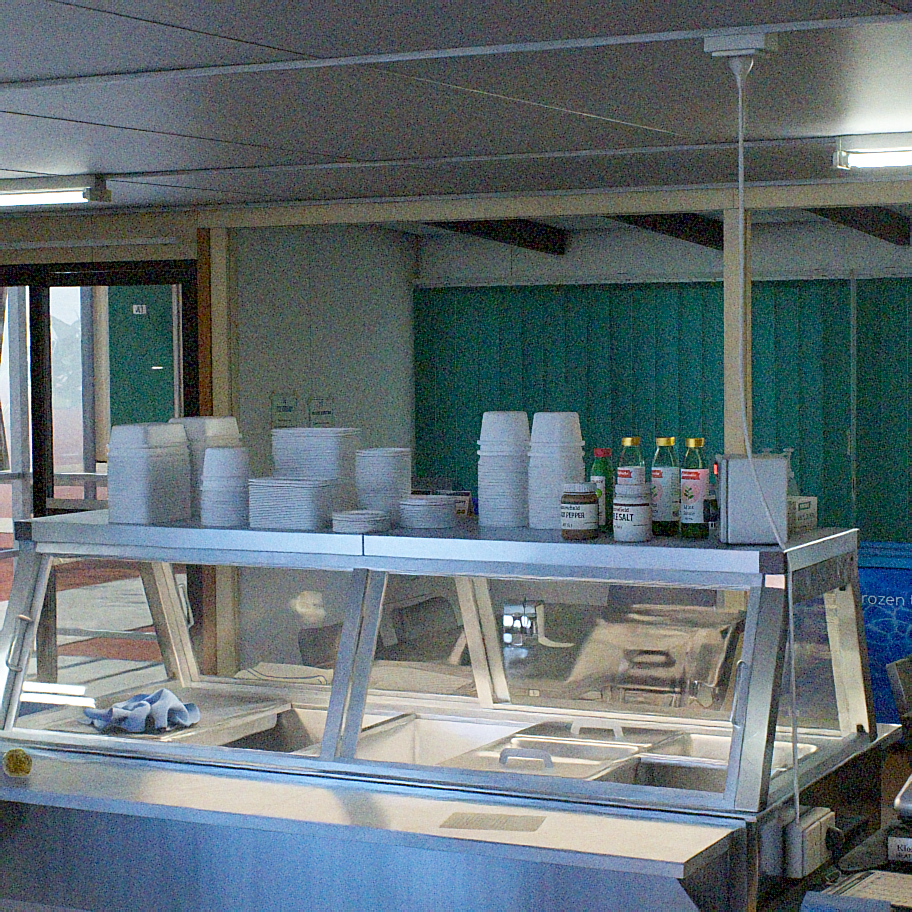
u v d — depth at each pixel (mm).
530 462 4412
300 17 3719
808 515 4299
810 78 4715
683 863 3563
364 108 5252
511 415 4444
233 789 4164
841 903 3763
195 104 5121
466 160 6700
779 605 3916
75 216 9406
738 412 8055
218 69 4384
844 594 4324
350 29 3873
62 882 4512
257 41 4020
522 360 10262
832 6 3654
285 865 4255
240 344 9175
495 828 3815
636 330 9992
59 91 4819
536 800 3992
